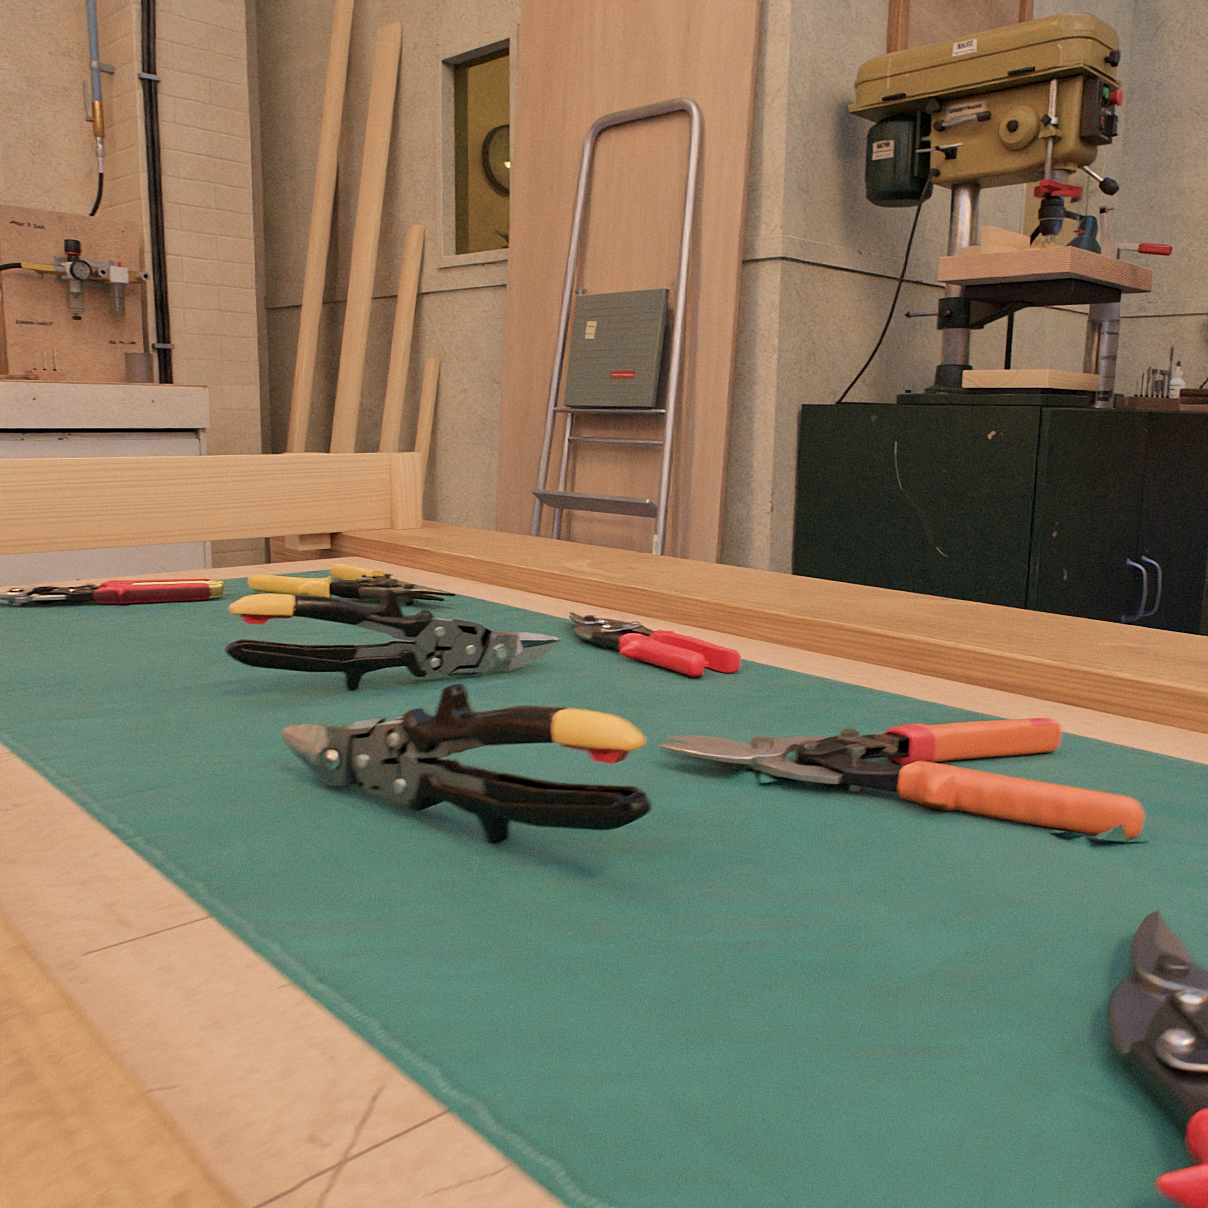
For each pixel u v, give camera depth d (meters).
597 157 2.635
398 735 0.570
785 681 0.878
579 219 2.637
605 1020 0.386
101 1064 0.307
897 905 0.481
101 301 3.135
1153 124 3.526
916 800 0.600
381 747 0.579
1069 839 0.559
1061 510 2.187
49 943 0.437
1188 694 0.762
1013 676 0.857
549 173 2.750
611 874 0.508
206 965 0.422
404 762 0.569
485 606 1.189
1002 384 2.163
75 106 3.333
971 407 2.197
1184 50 3.442
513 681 0.864
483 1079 0.351
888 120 2.339
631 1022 0.385
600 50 2.613
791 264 2.402
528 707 0.519
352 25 3.332
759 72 2.358
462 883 0.496
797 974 0.420
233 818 0.569
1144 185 3.564
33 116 3.254
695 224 2.439
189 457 1.447
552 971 0.420
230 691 0.821
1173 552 2.708
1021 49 2.096
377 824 0.564
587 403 2.588
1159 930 0.432
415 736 0.558
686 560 1.361
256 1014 0.388
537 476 2.699
